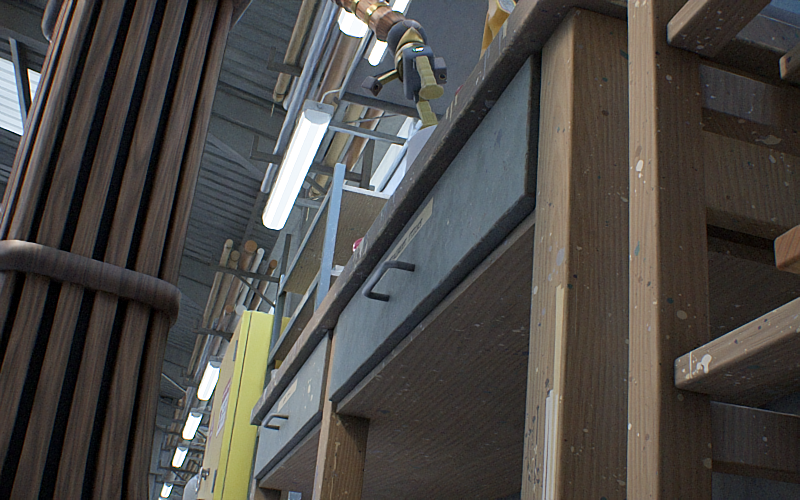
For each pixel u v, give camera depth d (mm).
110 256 1015
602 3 830
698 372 560
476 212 972
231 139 7928
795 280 911
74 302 980
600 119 798
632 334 630
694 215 639
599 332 725
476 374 1303
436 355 1241
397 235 1329
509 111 930
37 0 7899
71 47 1080
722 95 694
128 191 1048
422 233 1177
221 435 4230
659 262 617
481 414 1501
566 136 791
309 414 1741
